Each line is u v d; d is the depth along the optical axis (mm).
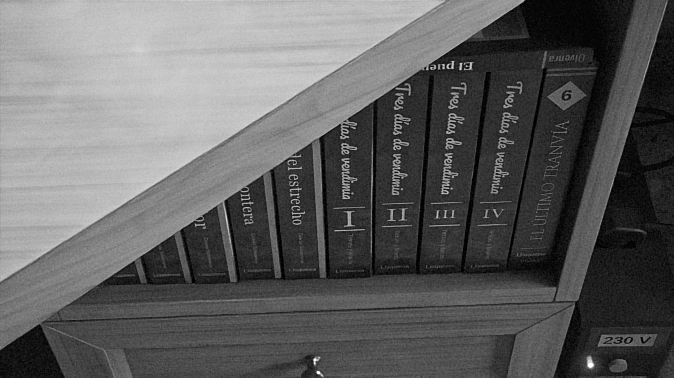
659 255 981
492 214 631
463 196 618
